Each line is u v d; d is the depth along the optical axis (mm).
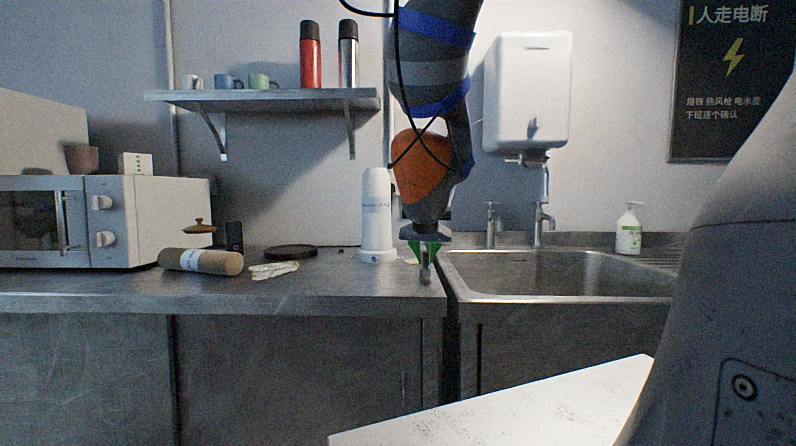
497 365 624
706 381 102
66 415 728
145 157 978
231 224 953
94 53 1240
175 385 735
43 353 718
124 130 1260
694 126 1166
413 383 710
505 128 1018
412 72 454
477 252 1122
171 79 1217
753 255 92
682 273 126
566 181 1205
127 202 808
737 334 94
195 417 739
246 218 1270
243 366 724
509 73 1004
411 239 724
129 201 814
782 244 85
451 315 962
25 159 996
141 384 714
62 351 715
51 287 701
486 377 627
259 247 1189
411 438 232
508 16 1164
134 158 958
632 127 1179
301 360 717
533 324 614
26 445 739
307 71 1057
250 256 1026
